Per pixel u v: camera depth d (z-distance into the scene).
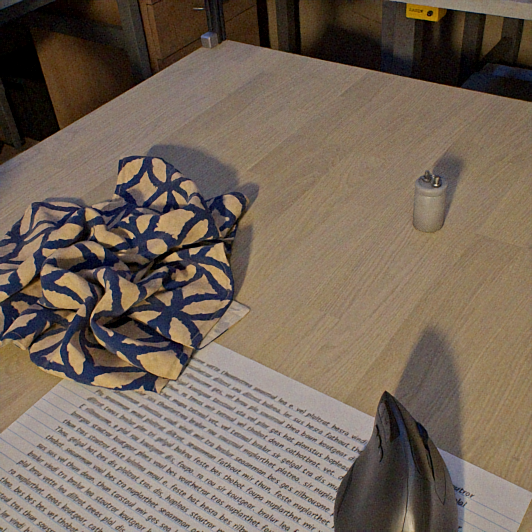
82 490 0.499
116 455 0.519
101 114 0.940
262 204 0.753
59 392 0.570
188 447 0.519
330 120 0.883
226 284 0.641
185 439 0.525
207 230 0.674
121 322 0.614
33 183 0.819
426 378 0.553
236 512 0.476
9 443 0.535
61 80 2.134
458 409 0.528
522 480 0.480
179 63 1.048
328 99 0.926
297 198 0.757
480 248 0.670
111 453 0.521
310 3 2.191
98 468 0.512
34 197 0.796
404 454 0.419
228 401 0.550
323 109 0.906
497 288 0.626
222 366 0.578
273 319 0.617
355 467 0.477
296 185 0.776
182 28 1.870
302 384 0.557
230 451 0.514
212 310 0.621
